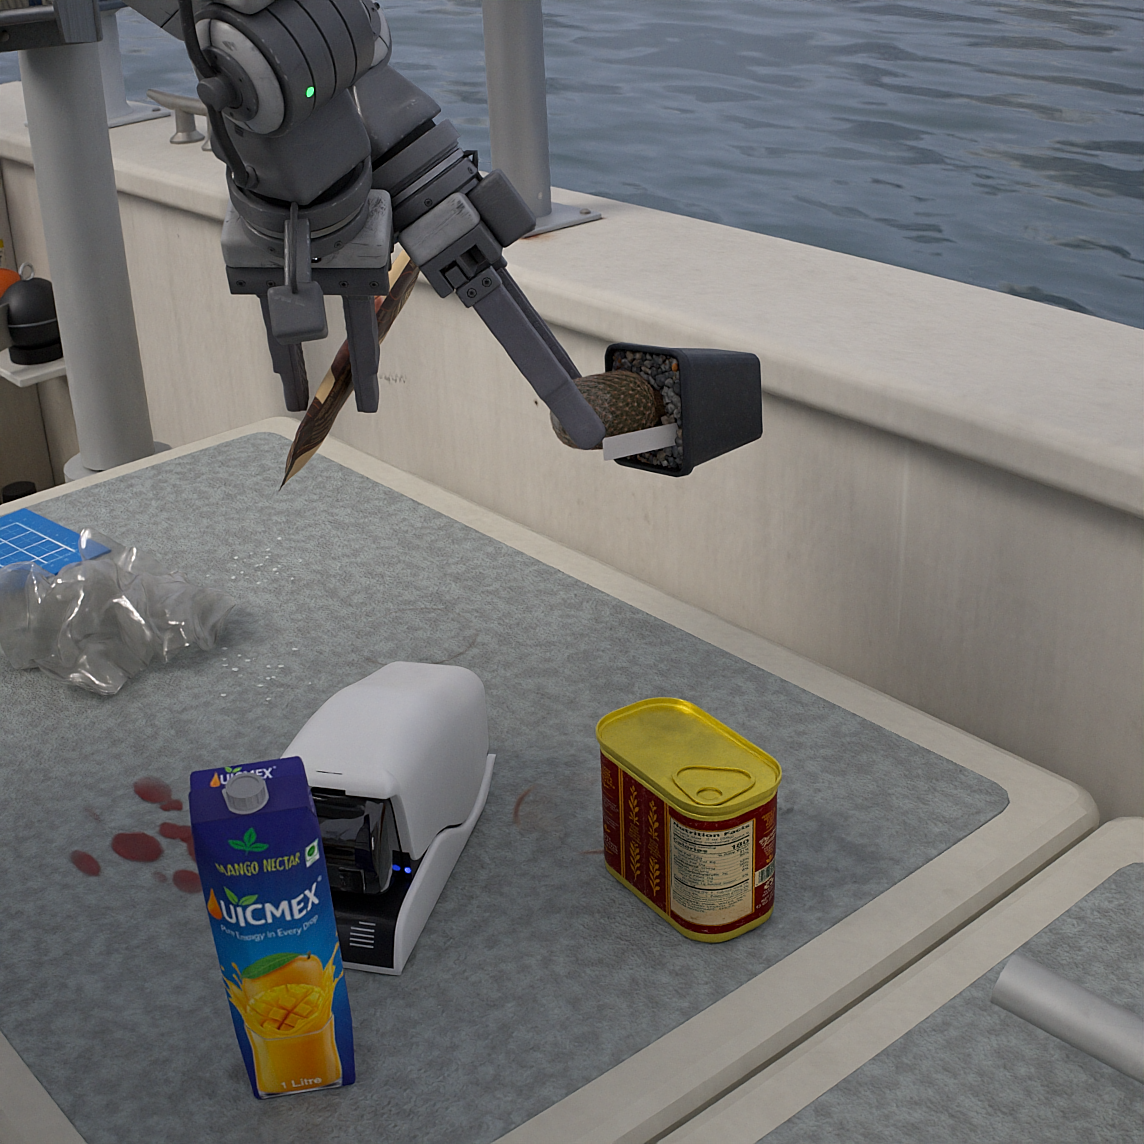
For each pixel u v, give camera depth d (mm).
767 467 1178
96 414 1582
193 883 844
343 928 774
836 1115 673
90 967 785
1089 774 1029
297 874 640
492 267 830
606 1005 746
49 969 784
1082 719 1020
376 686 832
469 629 1086
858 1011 735
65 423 2276
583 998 751
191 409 1921
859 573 1139
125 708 1013
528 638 1070
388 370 1542
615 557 1357
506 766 934
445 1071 711
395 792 754
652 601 1111
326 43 680
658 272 1260
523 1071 709
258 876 634
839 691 991
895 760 917
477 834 875
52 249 1516
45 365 2004
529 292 1281
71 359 1565
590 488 1353
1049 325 1107
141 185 1770
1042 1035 707
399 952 767
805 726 955
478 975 770
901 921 790
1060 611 1007
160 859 866
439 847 816
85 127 1464
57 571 1194
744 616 1252
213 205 1650
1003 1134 655
